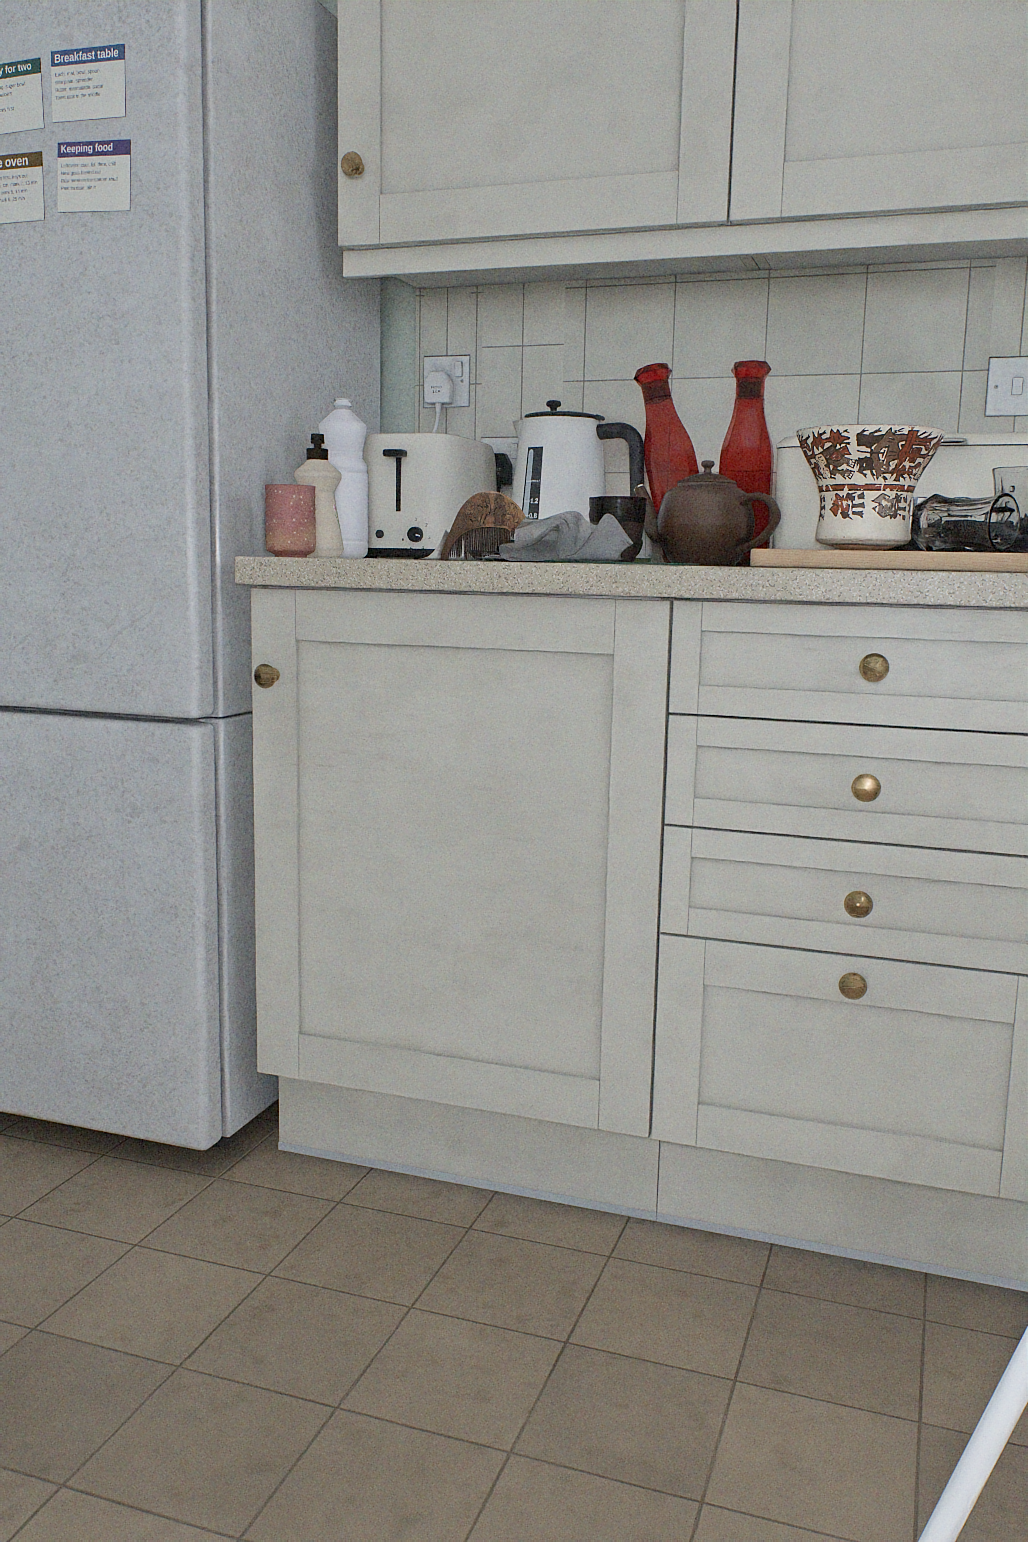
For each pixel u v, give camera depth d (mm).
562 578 1578
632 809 1635
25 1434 1324
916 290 1959
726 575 1512
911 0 1639
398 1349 1479
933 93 1647
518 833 1700
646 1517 1227
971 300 1936
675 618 1580
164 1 1616
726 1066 1653
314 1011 1847
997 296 1924
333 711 1764
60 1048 1924
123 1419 1350
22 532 1807
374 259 1941
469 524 1705
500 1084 1757
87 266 1709
